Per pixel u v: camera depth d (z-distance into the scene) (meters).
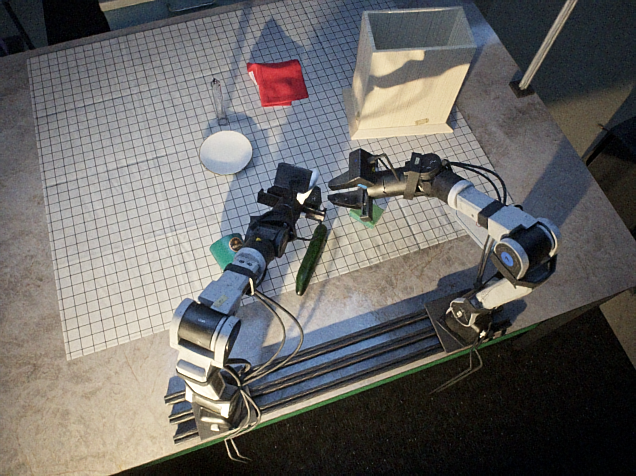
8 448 1.075
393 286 1.260
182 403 1.127
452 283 1.268
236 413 1.093
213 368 0.799
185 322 0.744
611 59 2.765
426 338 1.206
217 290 0.787
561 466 1.861
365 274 1.272
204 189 1.365
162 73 1.537
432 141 1.453
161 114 1.470
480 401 1.958
